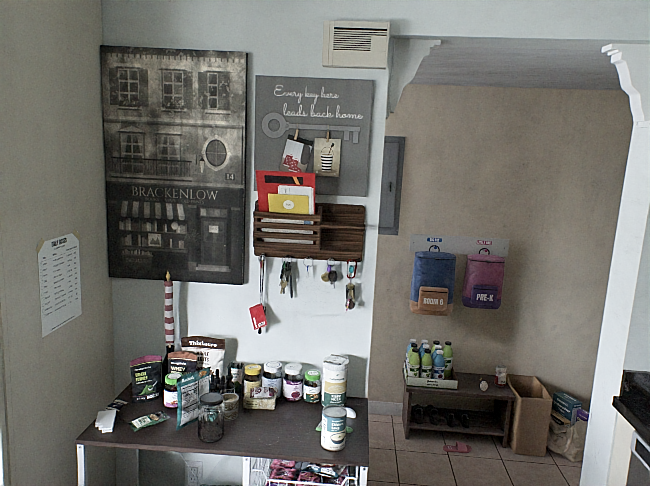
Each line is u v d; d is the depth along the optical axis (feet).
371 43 5.587
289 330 6.436
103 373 6.407
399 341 11.237
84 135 5.654
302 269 6.282
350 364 6.461
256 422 5.772
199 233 6.170
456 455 10.184
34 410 5.070
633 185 6.220
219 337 6.517
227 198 6.069
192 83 5.856
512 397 10.253
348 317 6.352
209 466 6.855
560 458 10.274
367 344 6.398
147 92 5.910
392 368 11.360
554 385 11.172
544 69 7.769
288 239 6.022
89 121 5.741
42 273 5.040
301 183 5.633
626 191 6.370
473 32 5.665
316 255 6.195
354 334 6.386
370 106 5.829
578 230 10.545
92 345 6.093
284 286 6.164
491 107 10.230
